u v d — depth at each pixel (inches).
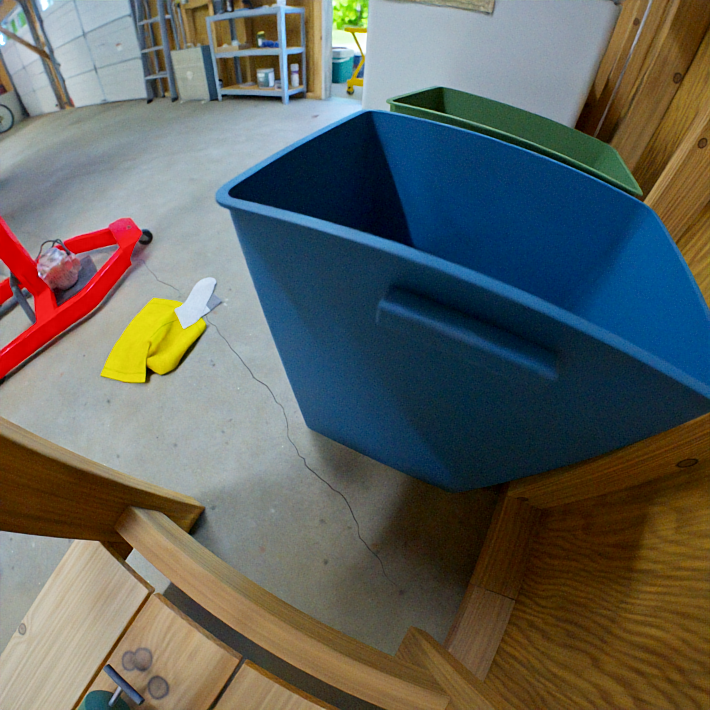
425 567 18.84
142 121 83.93
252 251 9.17
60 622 8.47
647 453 9.82
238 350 29.14
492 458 13.13
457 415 11.40
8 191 59.41
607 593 9.68
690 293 6.93
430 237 18.12
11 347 24.49
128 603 9.69
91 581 9.94
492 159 12.94
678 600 6.08
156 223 42.27
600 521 13.09
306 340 12.28
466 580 18.14
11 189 59.96
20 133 121.31
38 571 15.85
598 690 6.44
